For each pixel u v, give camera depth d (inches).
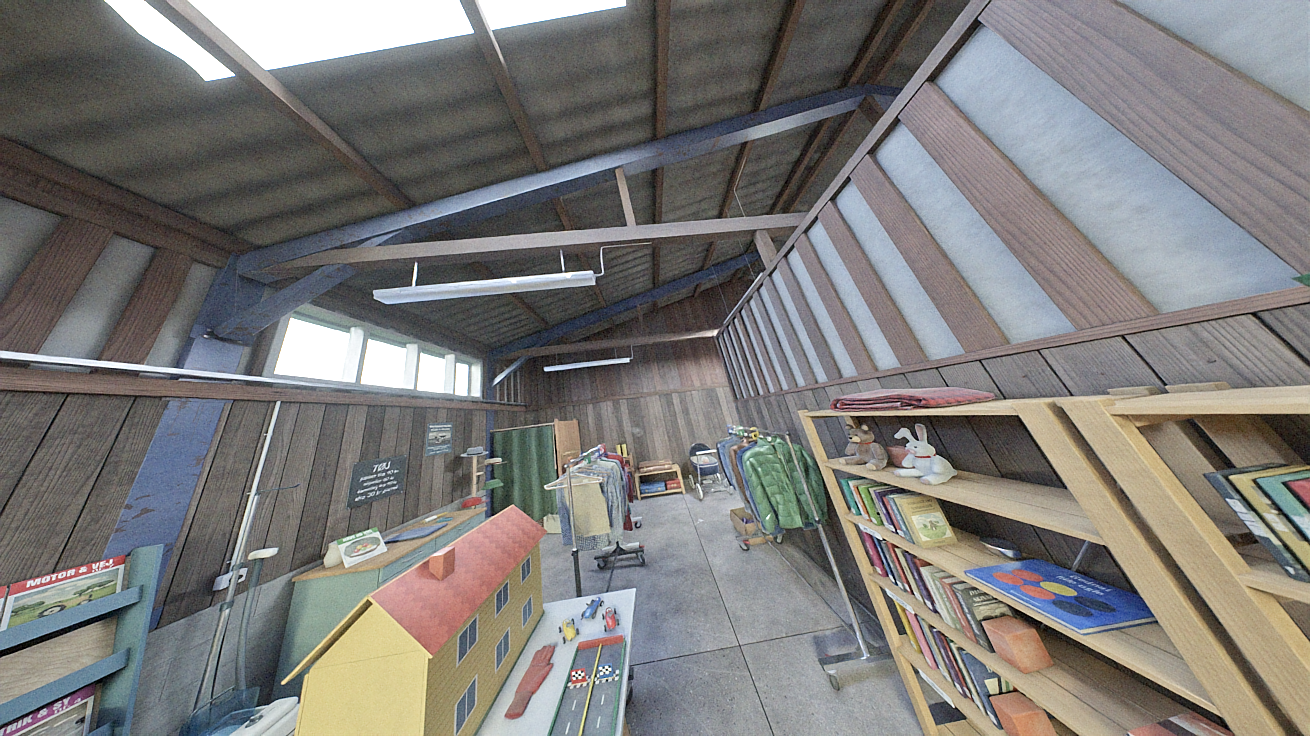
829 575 73.63
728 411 201.04
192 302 58.61
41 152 45.16
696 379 209.29
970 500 25.85
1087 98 20.99
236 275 64.81
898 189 36.90
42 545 39.55
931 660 35.44
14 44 36.62
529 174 78.31
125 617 42.74
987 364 30.27
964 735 35.82
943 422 36.15
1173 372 19.72
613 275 155.22
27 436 39.99
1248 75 16.18
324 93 52.11
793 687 46.42
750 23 70.64
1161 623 16.31
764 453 66.37
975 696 30.37
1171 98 17.97
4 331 39.96
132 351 49.70
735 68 79.16
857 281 45.19
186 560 50.78
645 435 193.61
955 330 32.75
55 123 42.83
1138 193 20.27
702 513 129.86
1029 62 23.98
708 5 63.64
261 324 62.87
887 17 81.19
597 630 39.45
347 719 22.73
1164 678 16.75
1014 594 23.99
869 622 57.41
